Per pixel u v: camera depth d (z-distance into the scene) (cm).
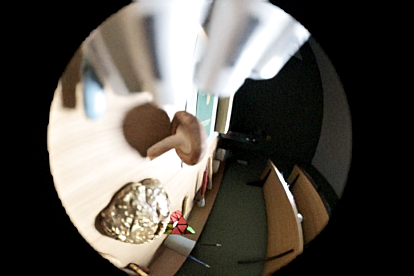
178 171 18.5
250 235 23.6
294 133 100.0
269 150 124.6
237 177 71.4
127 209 5.5
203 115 23.9
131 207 5.9
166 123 12.3
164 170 13.9
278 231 15.8
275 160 105.1
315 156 78.3
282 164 93.6
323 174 44.4
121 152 6.7
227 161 97.2
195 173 30.1
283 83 88.8
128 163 7.6
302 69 58.2
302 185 34.1
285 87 89.3
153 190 9.4
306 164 88.2
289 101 92.7
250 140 51.7
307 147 90.3
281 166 88.6
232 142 146.1
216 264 11.1
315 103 64.7
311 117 76.7
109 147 5.4
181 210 24.8
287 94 91.2
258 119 121.9
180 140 10.4
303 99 78.0
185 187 24.1
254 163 96.0
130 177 7.8
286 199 24.4
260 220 31.0
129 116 6.9
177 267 8.1
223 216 37.3
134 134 7.9
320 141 68.5
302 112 85.1
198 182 37.1
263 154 123.8
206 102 23.8
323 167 49.1
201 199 37.2
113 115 5.3
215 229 29.8
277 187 37.0
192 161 10.0
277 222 20.8
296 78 73.1
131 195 6.5
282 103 99.3
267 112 113.6
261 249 13.3
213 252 17.6
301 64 54.5
